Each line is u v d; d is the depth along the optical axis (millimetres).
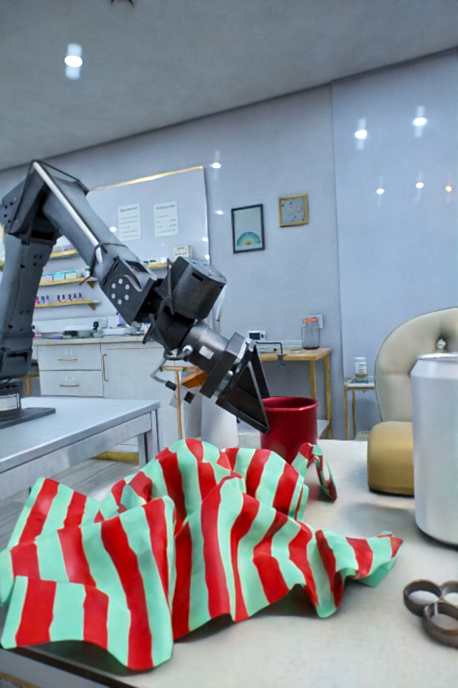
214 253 3199
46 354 3226
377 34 2331
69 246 3638
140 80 2644
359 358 2577
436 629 254
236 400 561
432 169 2588
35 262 722
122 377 2965
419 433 367
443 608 271
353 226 2790
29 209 655
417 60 2572
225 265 3171
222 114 3098
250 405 561
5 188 3984
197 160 3200
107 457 3160
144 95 2820
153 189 3340
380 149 2694
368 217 2750
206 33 2245
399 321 2720
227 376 573
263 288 3068
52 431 705
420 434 365
